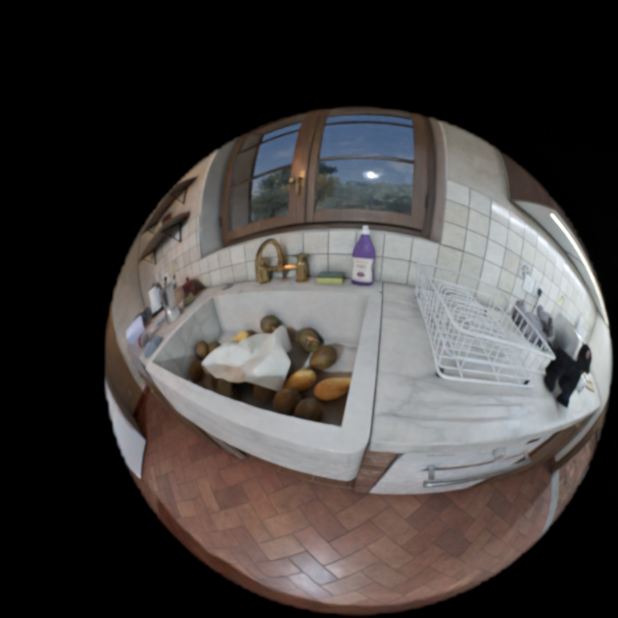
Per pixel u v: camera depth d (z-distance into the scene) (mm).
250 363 503
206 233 556
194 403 258
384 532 682
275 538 571
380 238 570
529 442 307
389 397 305
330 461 277
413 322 477
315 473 389
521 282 523
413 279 663
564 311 480
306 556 511
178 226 399
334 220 659
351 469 311
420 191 496
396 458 384
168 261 560
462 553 440
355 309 629
